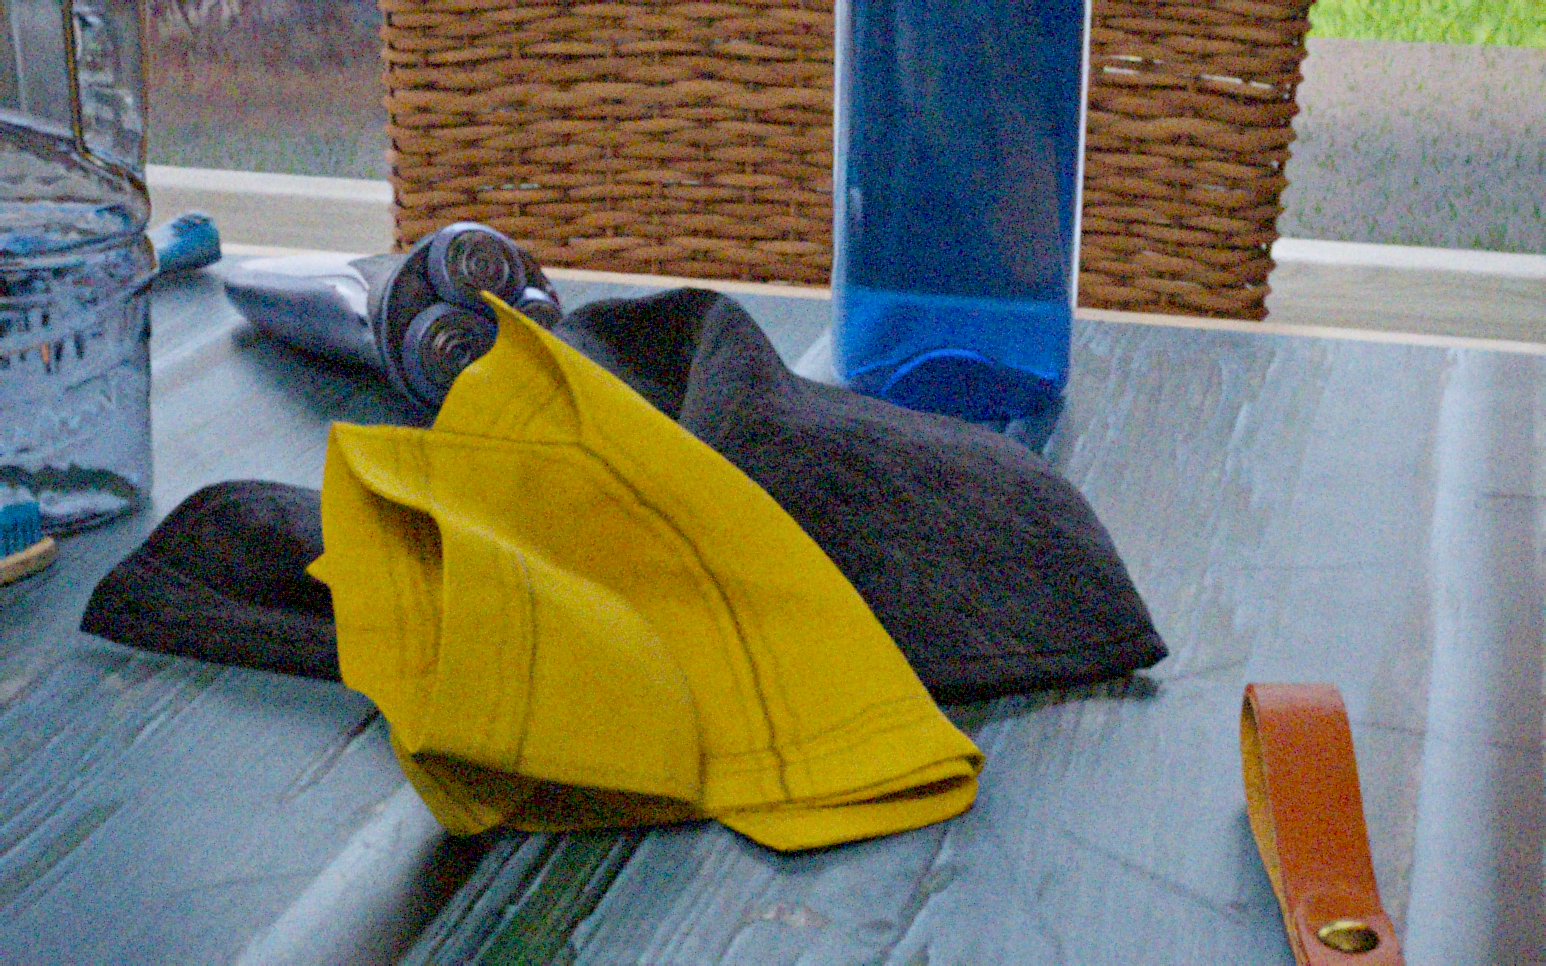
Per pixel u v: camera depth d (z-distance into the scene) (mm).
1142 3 1234
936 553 605
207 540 619
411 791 542
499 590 508
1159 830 527
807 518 600
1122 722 577
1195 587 654
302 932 485
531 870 509
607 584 584
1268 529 695
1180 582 658
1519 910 496
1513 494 723
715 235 1260
